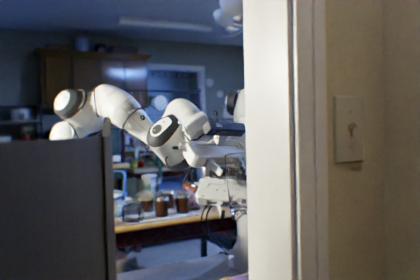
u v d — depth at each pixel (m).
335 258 0.755
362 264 0.787
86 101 1.465
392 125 0.791
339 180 0.756
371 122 0.791
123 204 2.233
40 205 0.556
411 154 0.761
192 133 1.197
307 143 0.702
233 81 7.305
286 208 0.712
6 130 5.647
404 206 0.777
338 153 0.746
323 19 0.708
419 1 0.737
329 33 0.738
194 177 3.220
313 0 0.698
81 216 0.619
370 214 0.795
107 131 0.675
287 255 0.715
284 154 0.711
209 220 2.308
